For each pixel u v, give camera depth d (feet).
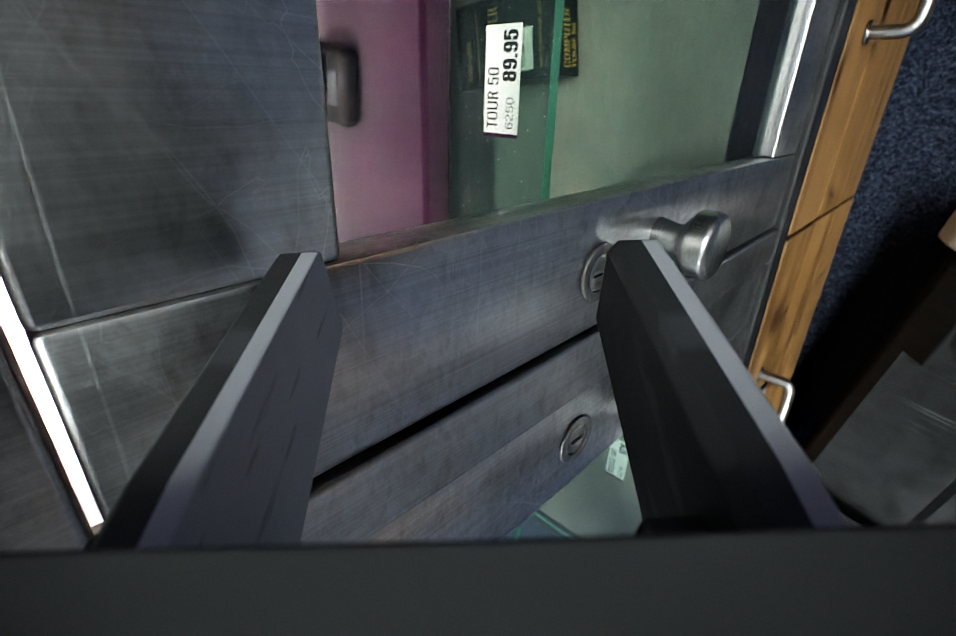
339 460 0.454
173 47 0.267
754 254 1.246
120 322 0.292
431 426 0.527
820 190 1.575
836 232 2.100
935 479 1.987
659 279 0.252
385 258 0.419
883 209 2.335
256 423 0.205
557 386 0.695
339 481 0.452
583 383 0.754
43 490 0.281
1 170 0.235
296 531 0.242
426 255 0.451
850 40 1.250
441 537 0.622
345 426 0.446
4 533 0.274
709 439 0.172
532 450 0.724
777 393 2.354
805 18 1.028
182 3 0.264
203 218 0.306
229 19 0.282
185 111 0.281
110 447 0.309
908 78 2.145
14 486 0.271
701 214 0.724
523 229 0.542
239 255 0.329
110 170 0.264
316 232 0.365
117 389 0.301
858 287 2.495
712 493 0.165
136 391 0.309
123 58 0.254
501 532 0.738
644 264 0.265
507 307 0.567
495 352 0.578
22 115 0.234
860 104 1.601
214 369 0.207
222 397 0.193
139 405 0.313
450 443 0.554
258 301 0.250
